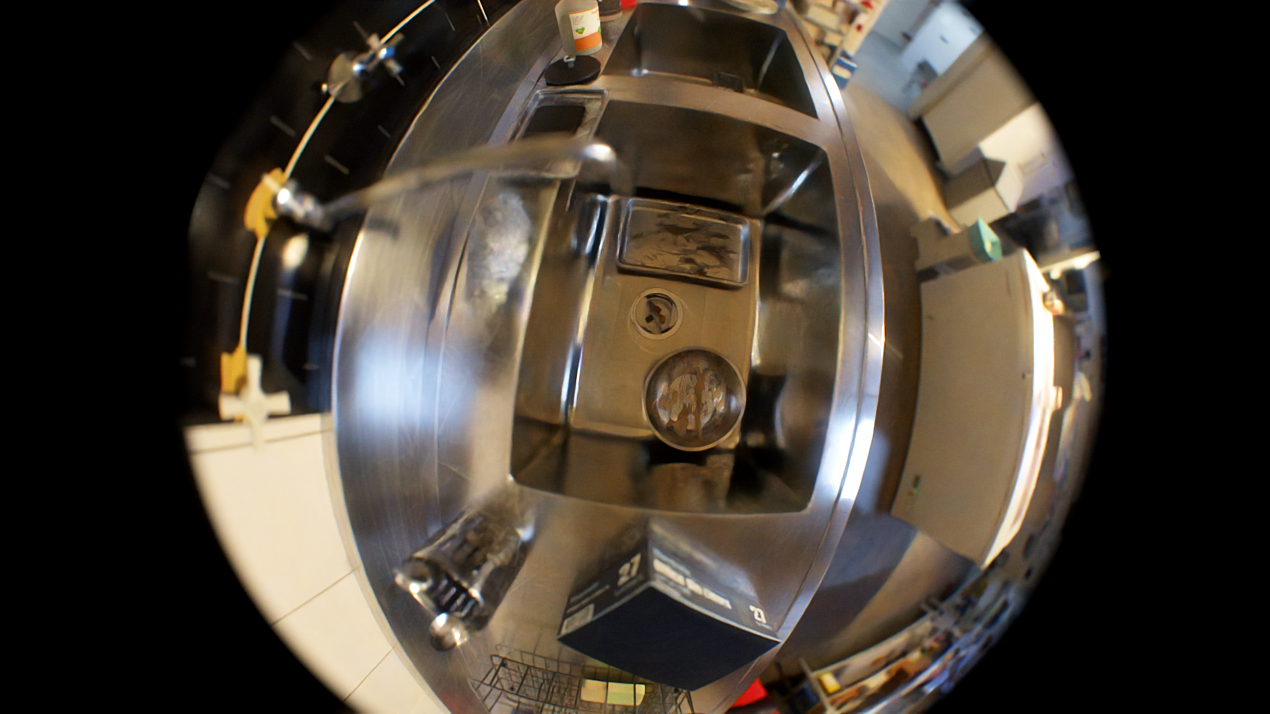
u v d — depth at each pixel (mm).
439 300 333
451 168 137
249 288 71
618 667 215
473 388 331
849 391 332
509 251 313
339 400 178
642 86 364
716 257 669
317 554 110
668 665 215
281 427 112
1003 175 569
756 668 288
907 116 1396
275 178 65
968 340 828
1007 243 1339
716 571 315
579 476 390
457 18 160
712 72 650
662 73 686
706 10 403
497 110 336
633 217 674
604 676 293
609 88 344
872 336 333
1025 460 325
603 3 325
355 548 158
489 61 252
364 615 133
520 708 266
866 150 1330
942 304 1036
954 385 901
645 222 674
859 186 349
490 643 296
